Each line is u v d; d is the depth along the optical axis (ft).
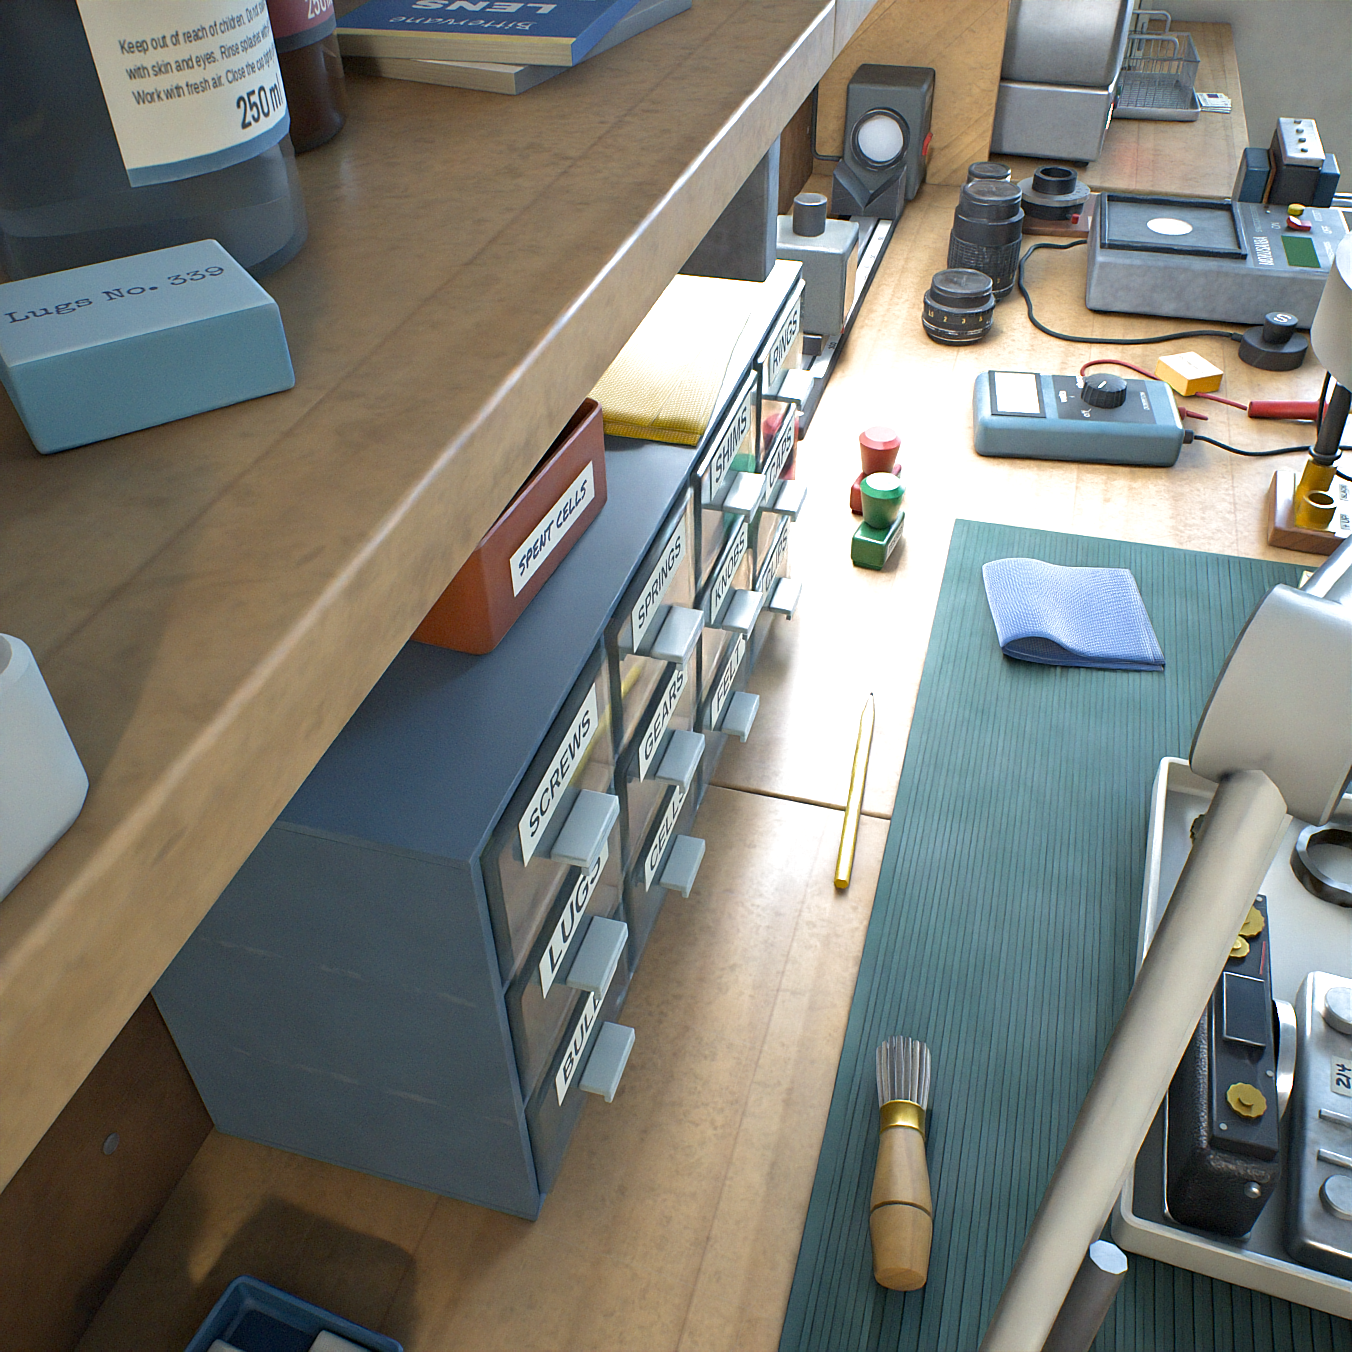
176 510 0.611
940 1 4.244
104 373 0.641
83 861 0.439
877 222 4.236
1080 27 4.434
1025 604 2.547
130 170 0.724
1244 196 4.115
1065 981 1.920
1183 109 5.187
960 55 4.330
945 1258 1.603
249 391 0.688
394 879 1.247
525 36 1.136
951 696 2.431
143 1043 1.566
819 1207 1.656
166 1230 1.652
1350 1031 1.760
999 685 2.455
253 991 1.471
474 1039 1.399
